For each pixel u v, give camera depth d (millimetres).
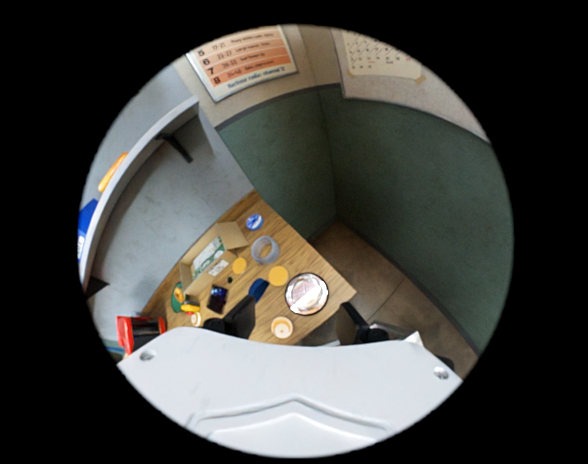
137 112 130
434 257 608
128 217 316
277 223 624
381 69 182
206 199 555
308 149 724
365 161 655
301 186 900
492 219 182
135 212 334
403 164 467
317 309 390
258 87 340
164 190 392
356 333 64
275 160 660
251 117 432
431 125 231
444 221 434
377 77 223
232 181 585
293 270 494
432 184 396
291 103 466
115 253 312
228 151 477
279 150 630
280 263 523
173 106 212
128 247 365
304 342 1026
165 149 300
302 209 1066
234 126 423
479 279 311
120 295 388
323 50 219
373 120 415
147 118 175
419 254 730
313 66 327
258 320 437
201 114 302
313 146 726
